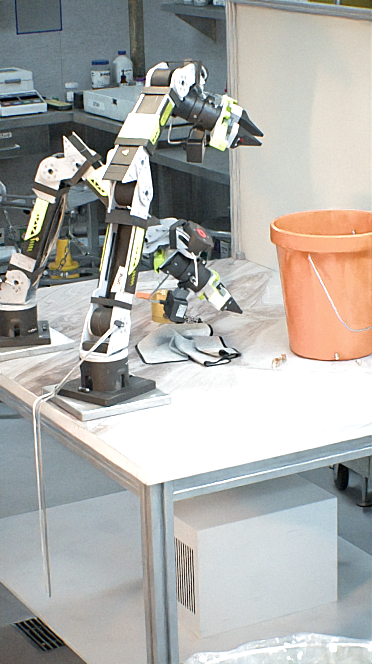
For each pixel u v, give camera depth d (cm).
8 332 352.9
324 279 332.7
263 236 416.4
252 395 320.5
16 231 723.2
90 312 317.1
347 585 370.1
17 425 551.6
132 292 318.4
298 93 390.3
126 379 317.6
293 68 390.3
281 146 401.3
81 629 353.0
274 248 412.6
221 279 407.4
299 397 318.4
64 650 393.7
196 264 335.9
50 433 323.7
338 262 330.8
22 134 673.7
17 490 494.9
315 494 357.0
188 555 345.2
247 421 306.0
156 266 340.7
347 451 305.9
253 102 409.6
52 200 343.0
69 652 392.6
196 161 335.7
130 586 373.3
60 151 748.5
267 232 414.3
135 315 378.3
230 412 311.2
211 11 647.8
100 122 656.0
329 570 359.2
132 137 317.4
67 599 367.6
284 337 357.6
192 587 346.2
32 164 743.3
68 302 391.1
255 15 401.6
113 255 321.0
